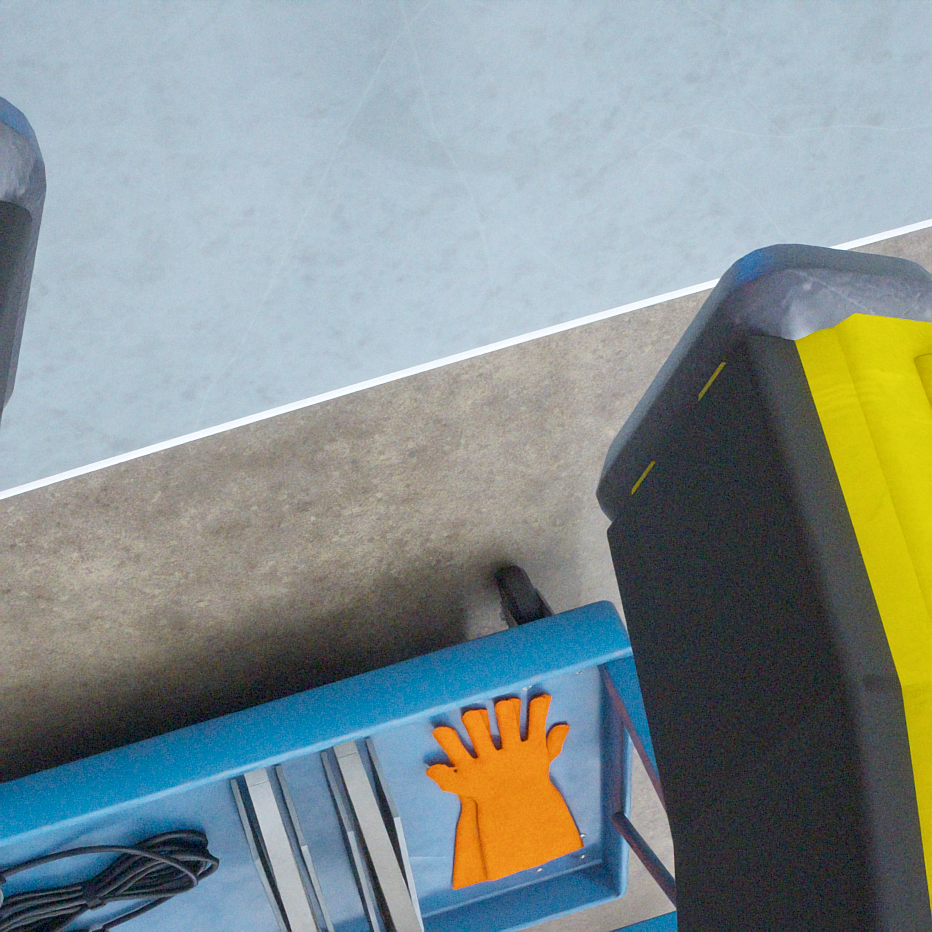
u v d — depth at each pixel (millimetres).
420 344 190
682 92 169
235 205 168
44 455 190
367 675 1436
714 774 84
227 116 158
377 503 1444
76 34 147
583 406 1407
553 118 168
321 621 1563
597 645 1415
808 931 72
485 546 1533
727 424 84
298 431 1345
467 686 1414
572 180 176
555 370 1362
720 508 84
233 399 190
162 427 191
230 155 162
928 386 81
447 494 1458
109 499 1354
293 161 165
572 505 1515
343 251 176
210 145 161
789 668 77
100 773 1425
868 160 183
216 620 1521
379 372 193
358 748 1518
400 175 170
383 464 1404
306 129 162
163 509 1381
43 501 1336
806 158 181
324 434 1356
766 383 81
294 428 1341
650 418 92
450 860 1745
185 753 1422
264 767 1497
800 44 168
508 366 1344
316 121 161
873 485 78
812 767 74
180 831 1552
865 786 70
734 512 83
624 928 1281
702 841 84
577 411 1411
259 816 1470
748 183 182
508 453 1433
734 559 83
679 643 88
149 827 1538
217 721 1435
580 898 1816
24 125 77
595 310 193
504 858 1748
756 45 166
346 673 1643
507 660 1422
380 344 189
